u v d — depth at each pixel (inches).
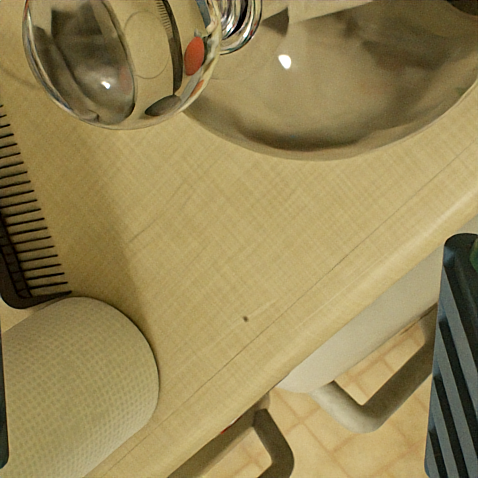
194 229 13.69
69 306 14.59
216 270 13.74
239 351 13.98
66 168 14.33
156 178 13.72
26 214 14.91
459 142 11.73
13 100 14.38
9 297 15.42
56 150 14.31
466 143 11.70
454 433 4.40
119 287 14.56
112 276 14.55
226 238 13.51
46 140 14.34
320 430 62.06
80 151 14.14
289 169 12.80
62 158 14.31
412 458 59.80
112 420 14.04
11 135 14.53
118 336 14.36
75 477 13.82
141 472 15.45
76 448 13.57
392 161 12.16
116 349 14.25
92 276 14.71
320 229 12.86
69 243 14.72
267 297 13.51
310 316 13.31
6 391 13.17
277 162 12.84
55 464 13.32
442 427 4.51
